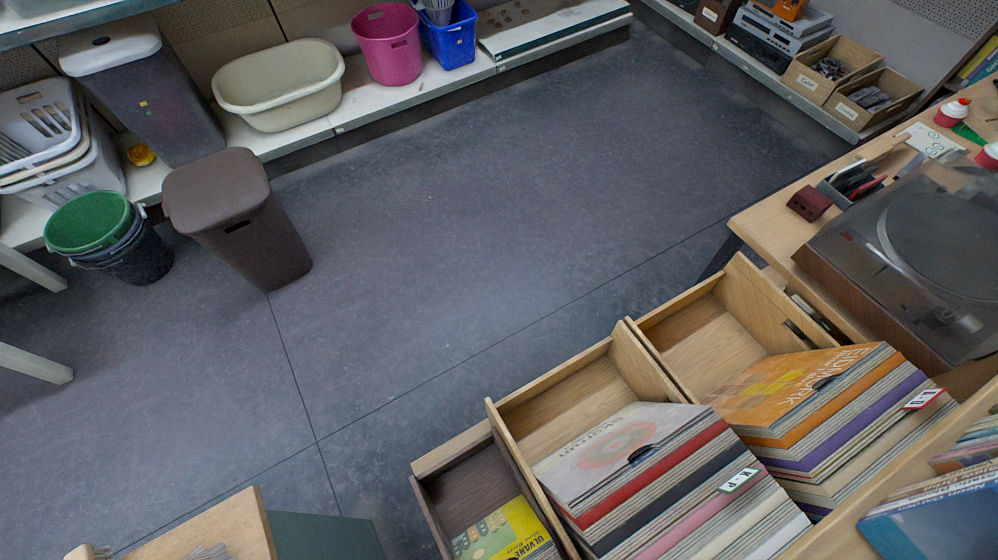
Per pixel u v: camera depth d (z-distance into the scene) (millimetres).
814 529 324
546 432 1043
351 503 1525
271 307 1936
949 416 364
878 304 897
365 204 2230
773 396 854
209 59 2242
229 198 1547
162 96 1845
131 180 2103
